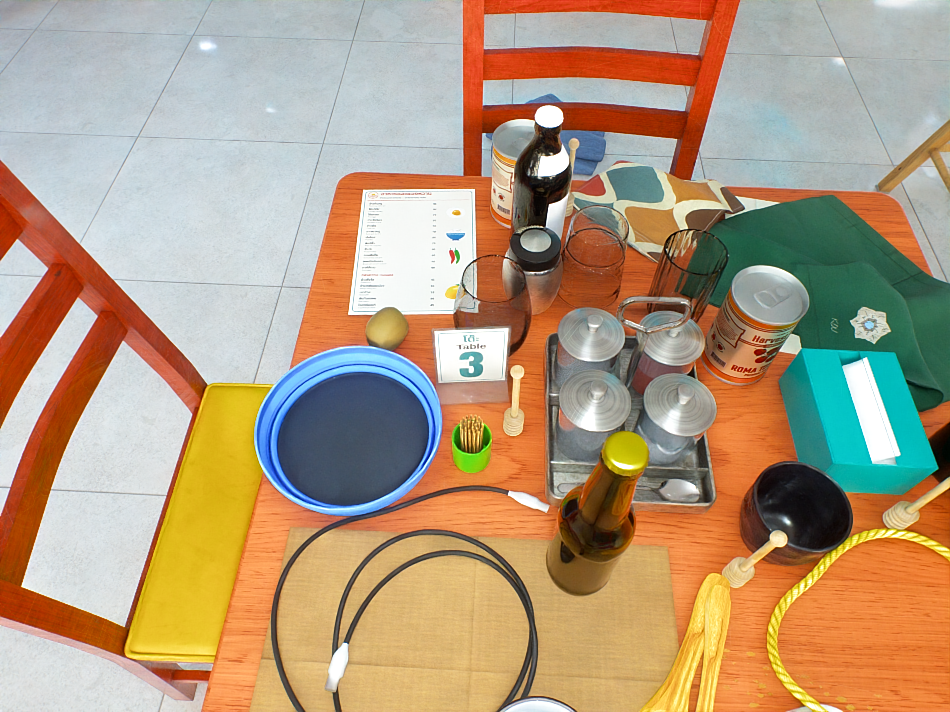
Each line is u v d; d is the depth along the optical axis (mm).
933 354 721
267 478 635
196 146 2080
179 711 1184
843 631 559
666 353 623
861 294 738
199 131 2123
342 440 652
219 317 1693
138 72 2306
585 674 535
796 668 543
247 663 542
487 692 527
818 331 733
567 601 568
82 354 811
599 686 530
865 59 2381
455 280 778
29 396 1555
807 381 637
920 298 739
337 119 2163
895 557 596
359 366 695
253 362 1614
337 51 2388
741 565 559
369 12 2543
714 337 679
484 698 525
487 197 862
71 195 1948
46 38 2425
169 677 1018
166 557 887
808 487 578
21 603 679
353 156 2057
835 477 606
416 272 785
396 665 538
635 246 806
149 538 1363
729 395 692
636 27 2493
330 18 2516
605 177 875
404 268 788
